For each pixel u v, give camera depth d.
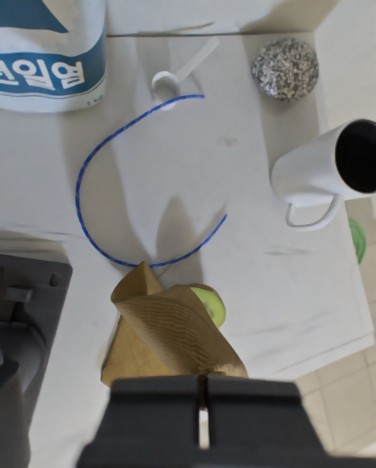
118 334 0.279
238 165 0.332
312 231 0.361
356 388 1.308
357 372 1.314
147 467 0.051
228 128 0.330
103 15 0.193
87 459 0.053
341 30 0.392
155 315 0.191
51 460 0.263
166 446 0.055
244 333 0.327
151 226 0.297
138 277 0.271
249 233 0.334
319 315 0.359
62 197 0.272
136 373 0.276
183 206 0.309
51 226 0.268
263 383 0.072
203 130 0.320
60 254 0.270
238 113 0.334
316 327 0.357
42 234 0.266
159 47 0.307
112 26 0.284
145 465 0.051
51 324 0.255
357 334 0.376
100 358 0.278
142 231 0.294
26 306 0.249
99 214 0.282
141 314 0.204
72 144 0.277
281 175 0.321
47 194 0.268
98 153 0.284
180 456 0.053
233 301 0.324
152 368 0.282
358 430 1.301
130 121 0.295
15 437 0.147
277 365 0.338
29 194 0.264
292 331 0.346
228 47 0.333
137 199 0.294
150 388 0.071
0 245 0.256
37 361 0.236
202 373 0.141
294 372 0.347
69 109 0.264
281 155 0.351
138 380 0.074
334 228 0.372
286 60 0.308
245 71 0.339
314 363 0.356
